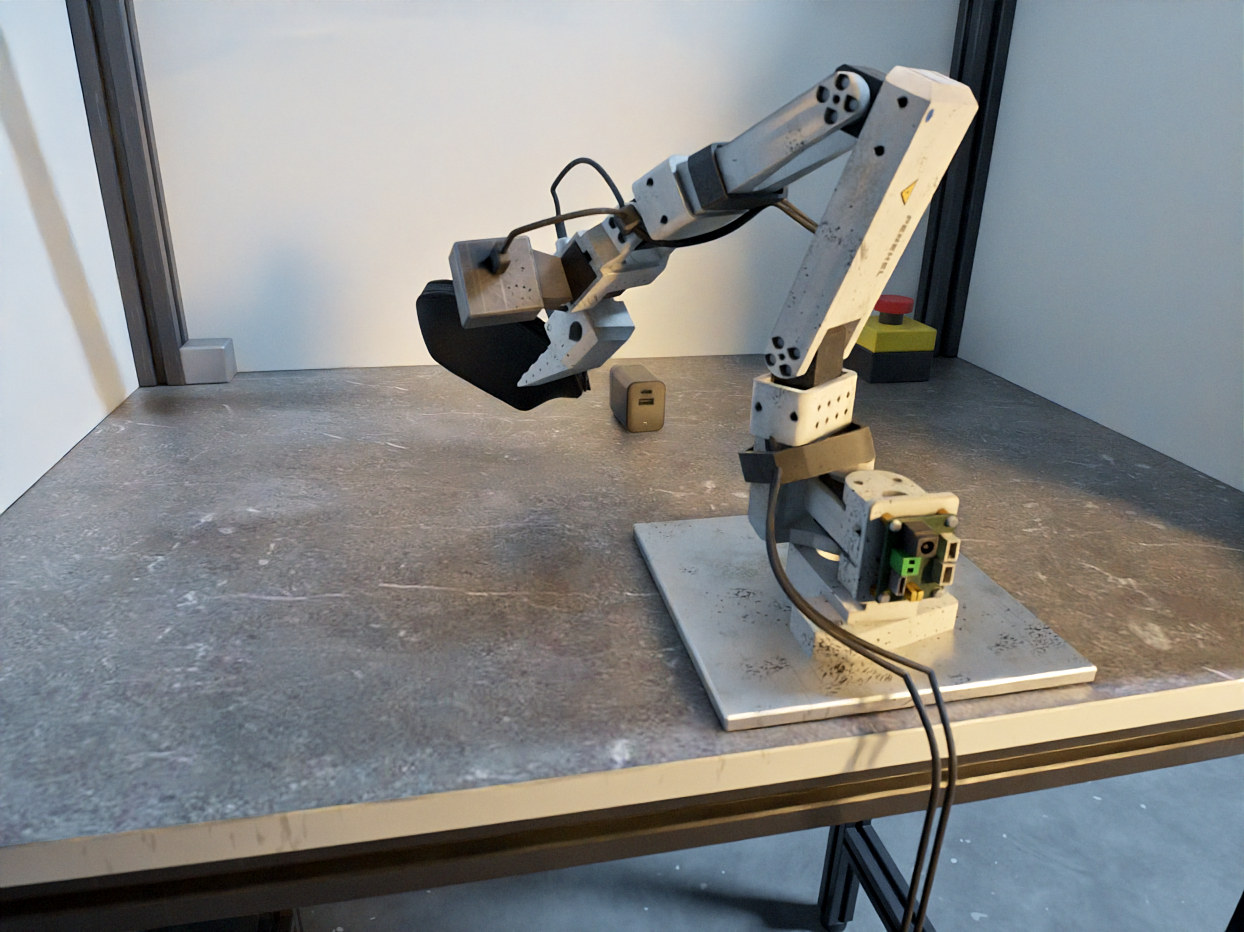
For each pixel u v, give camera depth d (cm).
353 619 42.2
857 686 36.7
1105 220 71.2
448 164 78.7
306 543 49.5
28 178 57.5
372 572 46.6
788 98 83.0
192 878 32.9
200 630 40.9
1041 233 79.1
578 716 35.7
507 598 44.4
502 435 67.1
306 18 71.7
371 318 82.5
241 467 59.8
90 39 65.7
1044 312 79.4
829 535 42.2
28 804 30.2
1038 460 64.8
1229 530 54.0
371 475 59.1
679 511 54.8
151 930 123.2
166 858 30.0
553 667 38.9
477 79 76.5
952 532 36.3
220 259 77.6
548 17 75.7
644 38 78.1
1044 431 71.2
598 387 79.7
